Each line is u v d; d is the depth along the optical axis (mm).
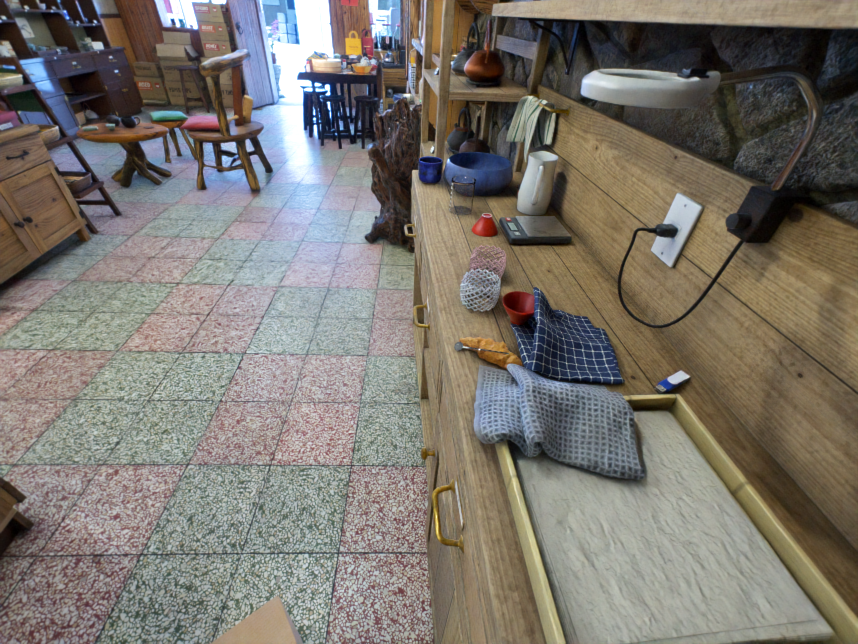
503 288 880
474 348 688
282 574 1170
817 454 503
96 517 1279
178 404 1645
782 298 541
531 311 771
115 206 3004
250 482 1389
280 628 826
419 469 1454
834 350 481
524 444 518
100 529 1251
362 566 1195
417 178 1447
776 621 393
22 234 2200
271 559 1200
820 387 497
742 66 634
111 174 3727
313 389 1739
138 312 2116
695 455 538
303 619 1087
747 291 592
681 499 486
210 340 1964
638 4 534
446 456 725
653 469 518
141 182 3604
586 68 1094
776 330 550
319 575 1171
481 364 684
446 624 768
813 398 506
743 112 637
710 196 656
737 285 609
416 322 982
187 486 1370
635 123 885
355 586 1153
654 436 559
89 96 4769
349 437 1551
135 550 1207
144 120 5408
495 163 1444
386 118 2642
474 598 500
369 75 4468
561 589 404
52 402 1629
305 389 1737
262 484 1385
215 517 1291
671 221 732
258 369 1821
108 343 1917
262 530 1265
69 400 1640
